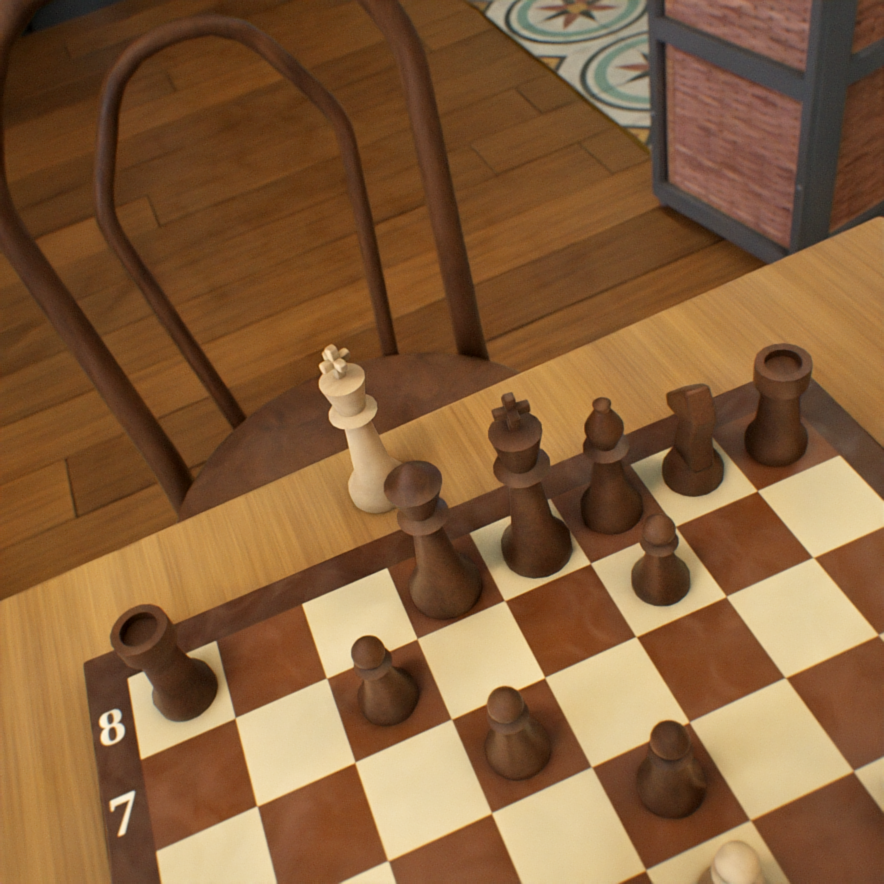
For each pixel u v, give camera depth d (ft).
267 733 1.346
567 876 1.148
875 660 1.254
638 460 1.545
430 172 2.990
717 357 1.735
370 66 8.039
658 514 1.288
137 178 7.520
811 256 1.865
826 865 1.104
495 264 5.981
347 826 1.238
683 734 1.092
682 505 1.471
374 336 5.741
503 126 7.030
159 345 6.070
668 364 1.746
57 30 9.831
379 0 2.695
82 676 1.532
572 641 1.353
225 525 1.687
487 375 3.174
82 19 9.902
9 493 5.428
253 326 6.019
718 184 5.548
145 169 7.591
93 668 1.474
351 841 1.224
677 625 1.339
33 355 6.246
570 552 1.443
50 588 1.666
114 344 6.163
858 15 4.475
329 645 1.423
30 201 7.593
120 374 2.935
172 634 1.298
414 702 1.325
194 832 1.271
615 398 1.715
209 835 1.264
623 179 6.322
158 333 6.154
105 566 1.676
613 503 1.433
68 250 7.016
